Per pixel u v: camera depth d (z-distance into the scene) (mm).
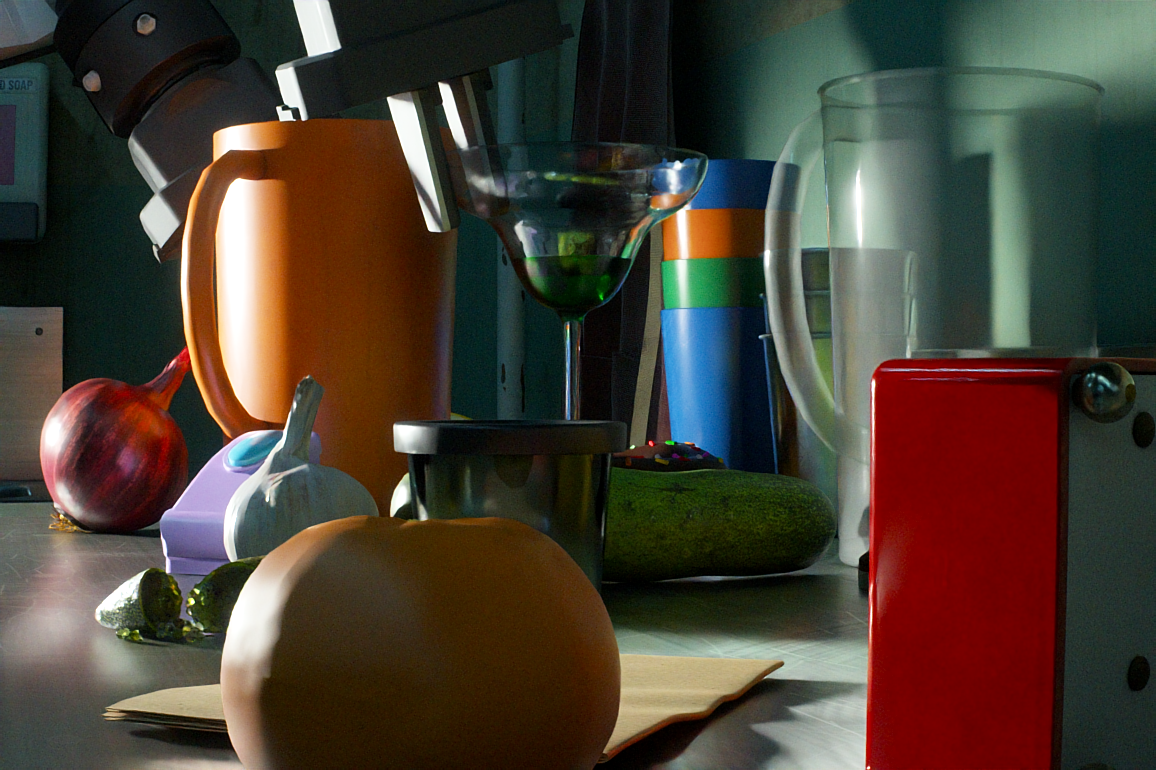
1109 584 310
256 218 856
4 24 1084
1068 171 894
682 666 461
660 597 647
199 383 829
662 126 1310
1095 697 308
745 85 1278
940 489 318
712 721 408
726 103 1311
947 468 317
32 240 2027
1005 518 308
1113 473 310
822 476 881
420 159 785
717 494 687
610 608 616
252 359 861
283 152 848
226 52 1040
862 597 640
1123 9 843
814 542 703
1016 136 941
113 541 855
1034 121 923
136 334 2166
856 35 1114
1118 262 854
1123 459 312
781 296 886
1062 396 299
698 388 982
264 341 856
